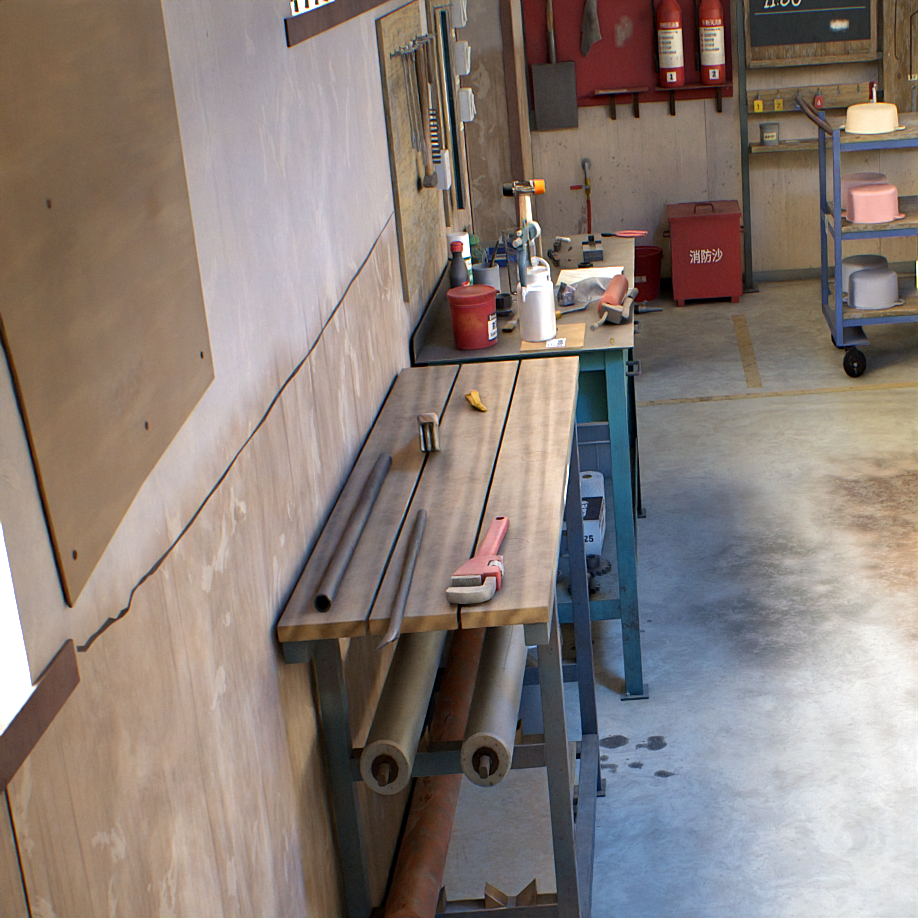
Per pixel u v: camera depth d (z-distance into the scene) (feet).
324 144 10.515
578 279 16.070
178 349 7.026
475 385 12.359
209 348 7.509
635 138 28.731
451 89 16.160
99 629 5.954
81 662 5.757
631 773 13.544
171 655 6.785
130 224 6.471
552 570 8.936
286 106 9.471
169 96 7.087
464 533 9.508
